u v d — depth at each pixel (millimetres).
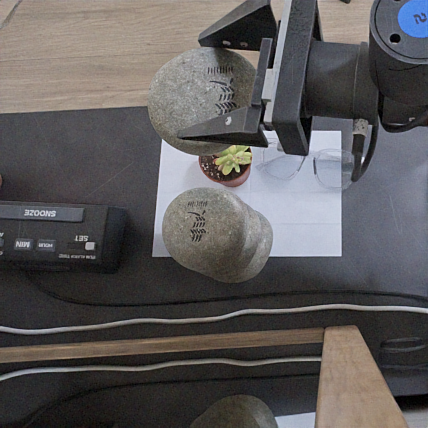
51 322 734
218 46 511
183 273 755
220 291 749
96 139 802
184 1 1791
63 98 1695
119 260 757
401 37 354
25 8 1774
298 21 434
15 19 1763
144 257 759
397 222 779
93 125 807
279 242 768
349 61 427
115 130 806
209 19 1776
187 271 755
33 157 793
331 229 774
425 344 705
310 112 446
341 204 784
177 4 1787
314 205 782
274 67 425
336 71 426
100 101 1695
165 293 747
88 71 1720
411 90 382
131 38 1753
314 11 436
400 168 799
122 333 733
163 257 760
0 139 799
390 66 363
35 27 1757
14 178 784
